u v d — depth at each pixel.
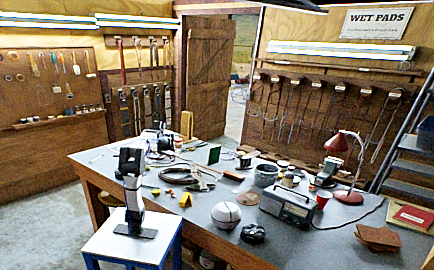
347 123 2.725
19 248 2.442
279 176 1.848
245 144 3.656
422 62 2.173
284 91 2.996
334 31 2.456
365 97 2.507
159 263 1.136
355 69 2.334
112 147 2.285
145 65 3.541
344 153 2.873
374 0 1.178
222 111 4.905
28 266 2.259
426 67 2.171
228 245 1.316
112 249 1.191
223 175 1.883
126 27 3.137
